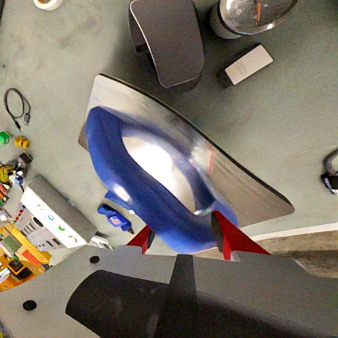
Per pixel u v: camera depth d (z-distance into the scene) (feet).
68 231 1.136
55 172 1.232
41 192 1.289
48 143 1.147
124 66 0.513
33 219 1.678
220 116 0.208
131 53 0.452
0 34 0.967
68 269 0.190
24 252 3.001
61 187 1.256
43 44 0.770
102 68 0.602
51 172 1.273
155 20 0.202
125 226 0.808
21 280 13.232
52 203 1.230
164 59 0.264
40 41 0.772
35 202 1.341
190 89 0.260
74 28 0.582
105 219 0.996
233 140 0.174
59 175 1.210
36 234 1.870
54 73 0.827
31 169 1.492
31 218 1.710
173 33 0.192
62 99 0.876
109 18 0.423
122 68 0.525
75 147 0.965
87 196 1.059
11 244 3.298
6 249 3.176
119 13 0.371
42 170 1.359
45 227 1.535
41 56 0.828
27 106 1.139
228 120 0.180
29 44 0.840
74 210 1.213
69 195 1.219
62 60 0.743
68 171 1.110
